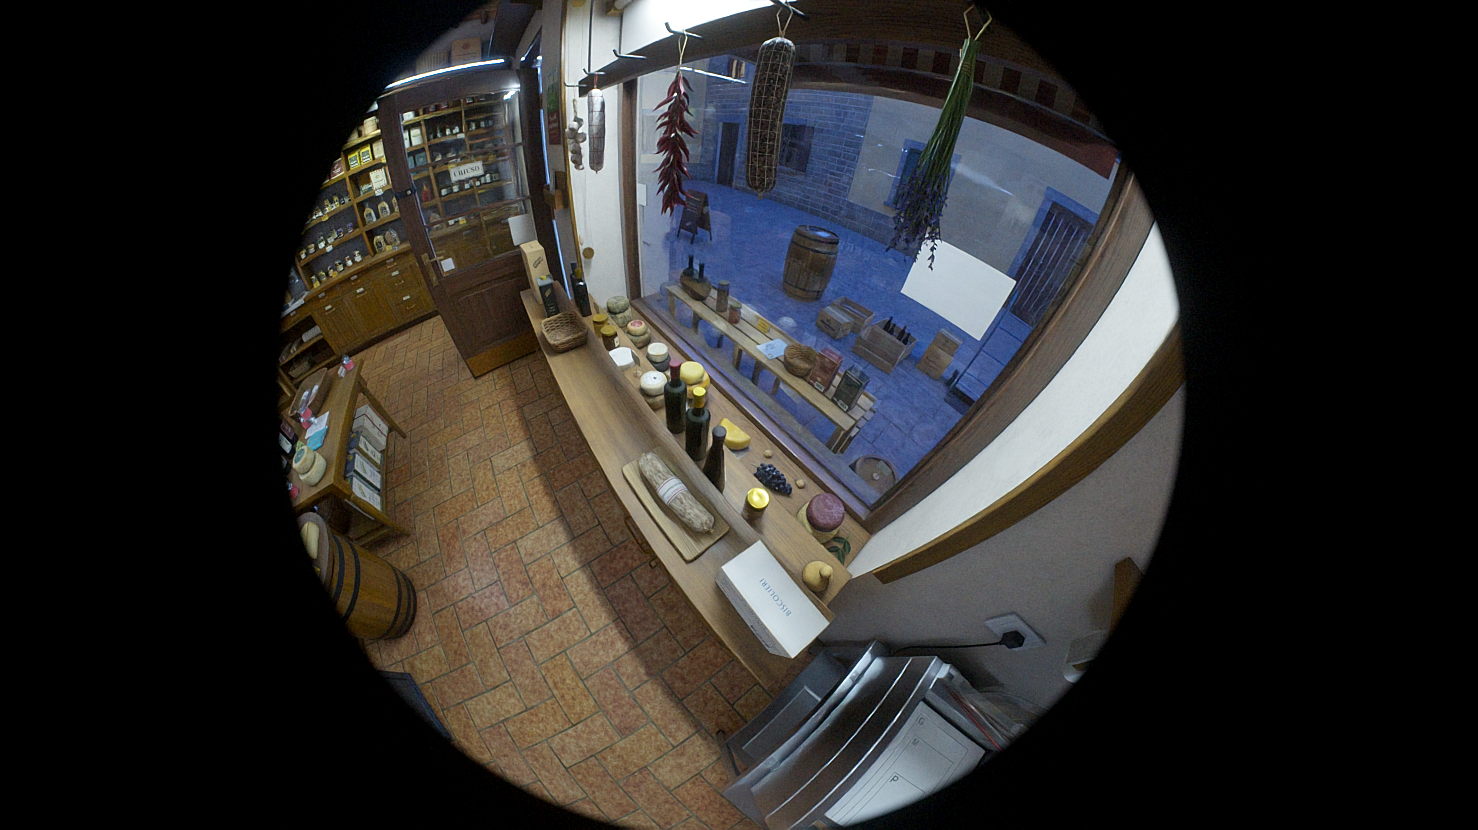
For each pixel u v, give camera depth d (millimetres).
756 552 496
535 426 1756
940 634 506
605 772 575
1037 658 292
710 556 620
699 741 744
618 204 1426
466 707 595
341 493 659
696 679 943
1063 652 243
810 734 483
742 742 666
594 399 905
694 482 752
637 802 493
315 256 1163
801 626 405
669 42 425
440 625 817
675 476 697
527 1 643
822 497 894
